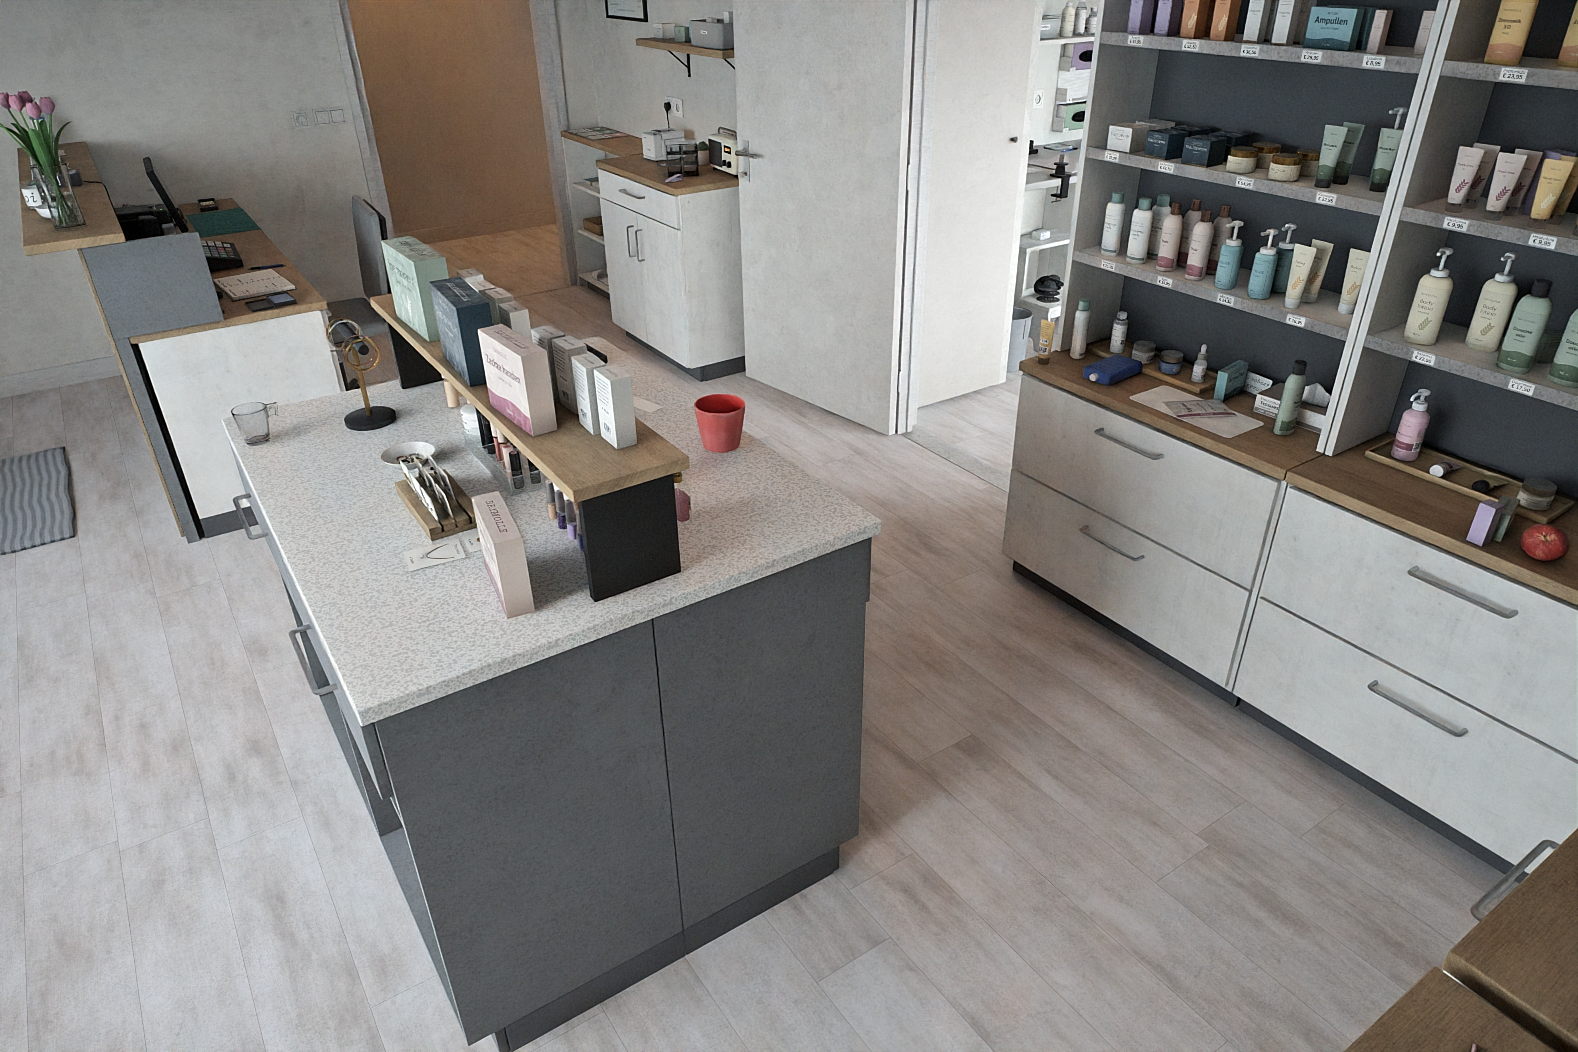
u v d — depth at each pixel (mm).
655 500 1634
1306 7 2256
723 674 1832
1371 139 2357
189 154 4790
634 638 1678
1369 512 2216
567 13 5484
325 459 2120
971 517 3689
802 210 4183
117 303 3150
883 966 2091
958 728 2714
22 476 4045
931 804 2479
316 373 3596
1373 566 2246
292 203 5121
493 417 1760
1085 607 3146
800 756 2056
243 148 4903
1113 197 2764
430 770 1558
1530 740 2071
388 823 2275
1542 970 1050
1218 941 2132
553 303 5890
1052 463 2985
